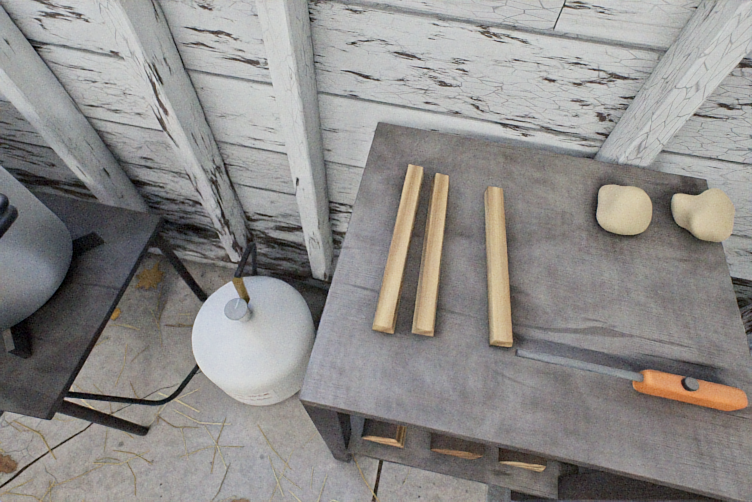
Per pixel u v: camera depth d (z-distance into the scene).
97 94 1.019
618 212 0.587
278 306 1.055
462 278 0.577
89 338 0.896
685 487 0.462
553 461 0.918
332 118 0.930
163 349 1.340
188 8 0.775
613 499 0.693
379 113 0.891
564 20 0.661
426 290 0.545
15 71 0.902
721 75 0.589
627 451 0.476
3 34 0.867
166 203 1.391
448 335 0.536
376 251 0.594
